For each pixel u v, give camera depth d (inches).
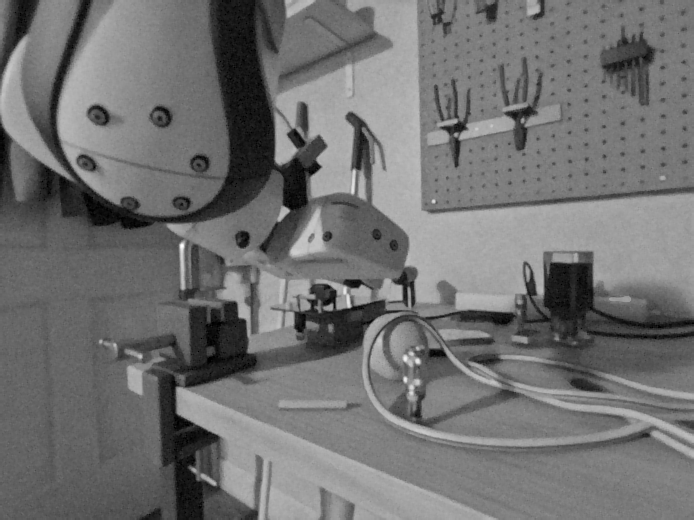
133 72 4.79
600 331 19.65
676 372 13.71
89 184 5.80
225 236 11.01
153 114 5.01
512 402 11.51
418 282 34.48
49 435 40.91
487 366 15.06
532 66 27.02
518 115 27.59
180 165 5.55
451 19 30.65
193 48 4.84
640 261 24.31
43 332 40.52
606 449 8.70
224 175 5.97
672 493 7.09
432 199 32.28
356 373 14.65
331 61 40.02
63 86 4.92
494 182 28.99
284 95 44.69
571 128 25.64
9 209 38.00
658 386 11.51
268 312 47.78
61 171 9.40
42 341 40.42
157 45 4.71
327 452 9.05
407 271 27.22
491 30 28.71
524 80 25.82
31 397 39.39
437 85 29.76
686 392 10.70
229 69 5.08
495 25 28.52
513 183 28.13
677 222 23.11
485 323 20.93
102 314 45.25
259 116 5.78
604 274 25.56
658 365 14.55
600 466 8.04
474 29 29.52
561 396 10.78
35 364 39.76
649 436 9.23
